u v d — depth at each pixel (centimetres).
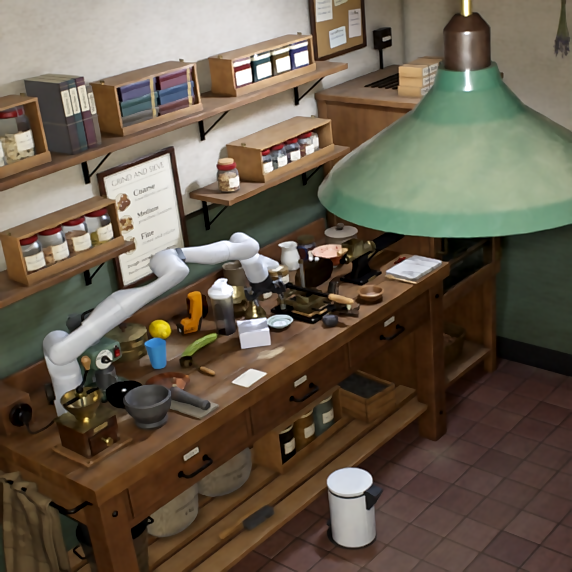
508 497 397.1
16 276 308.1
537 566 358.9
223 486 379.7
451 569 361.5
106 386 327.7
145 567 340.9
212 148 380.9
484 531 379.3
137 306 305.3
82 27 322.5
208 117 342.6
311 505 404.0
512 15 422.1
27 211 322.2
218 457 324.4
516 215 94.1
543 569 357.2
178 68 331.8
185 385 330.6
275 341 355.2
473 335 488.6
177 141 366.0
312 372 354.4
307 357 344.8
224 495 383.8
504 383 478.2
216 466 325.3
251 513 366.7
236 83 358.3
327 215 444.6
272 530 362.4
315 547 379.6
